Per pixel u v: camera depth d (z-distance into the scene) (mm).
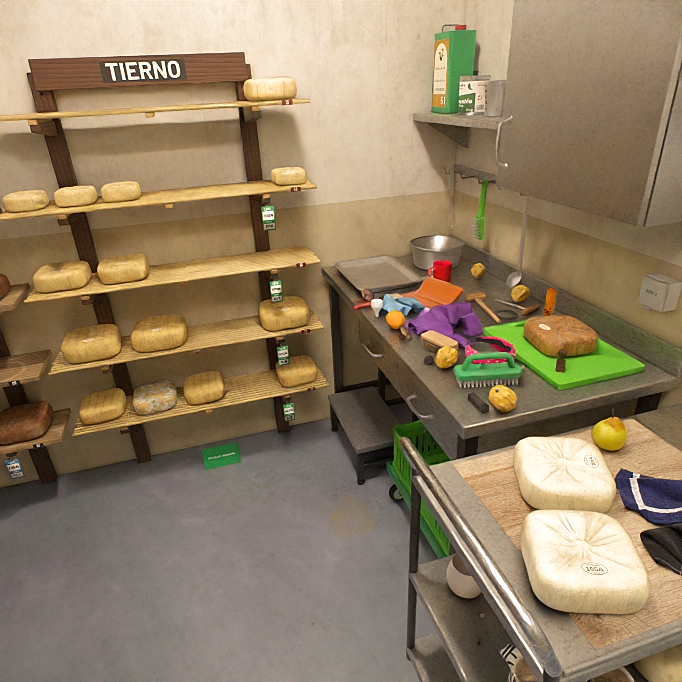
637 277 1547
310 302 2546
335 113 2194
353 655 1681
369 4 2053
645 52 1090
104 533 2199
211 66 1934
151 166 2076
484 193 2117
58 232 2081
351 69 2138
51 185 2003
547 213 1885
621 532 928
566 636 839
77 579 1995
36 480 2525
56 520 2279
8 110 1861
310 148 2227
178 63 1899
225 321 2393
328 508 2269
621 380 1449
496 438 1437
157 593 1923
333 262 2489
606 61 1190
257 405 2716
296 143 2201
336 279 2306
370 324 1878
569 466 1094
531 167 1507
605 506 1037
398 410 2919
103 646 1748
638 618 861
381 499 2303
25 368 2077
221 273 2058
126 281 1994
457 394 1424
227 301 2418
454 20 2172
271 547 2091
